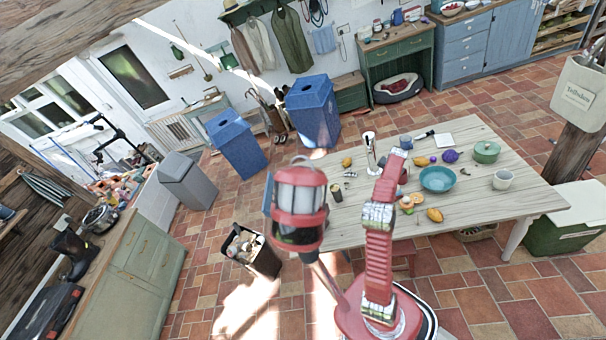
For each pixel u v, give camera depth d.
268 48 3.189
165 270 2.514
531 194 1.300
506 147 1.539
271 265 2.181
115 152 4.645
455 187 1.478
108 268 1.981
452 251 1.927
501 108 2.724
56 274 2.028
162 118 4.178
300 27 3.049
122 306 2.015
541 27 2.812
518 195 1.320
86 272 1.948
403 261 2.004
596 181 1.449
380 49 2.927
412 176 1.639
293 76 3.654
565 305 1.505
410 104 3.323
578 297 1.508
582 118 1.265
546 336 1.445
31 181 2.011
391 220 0.790
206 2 2.999
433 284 1.822
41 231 2.027
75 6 0.937
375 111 3.491
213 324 2.208
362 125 3.380
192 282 2.600
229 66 3.501
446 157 1.584
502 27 2.730
